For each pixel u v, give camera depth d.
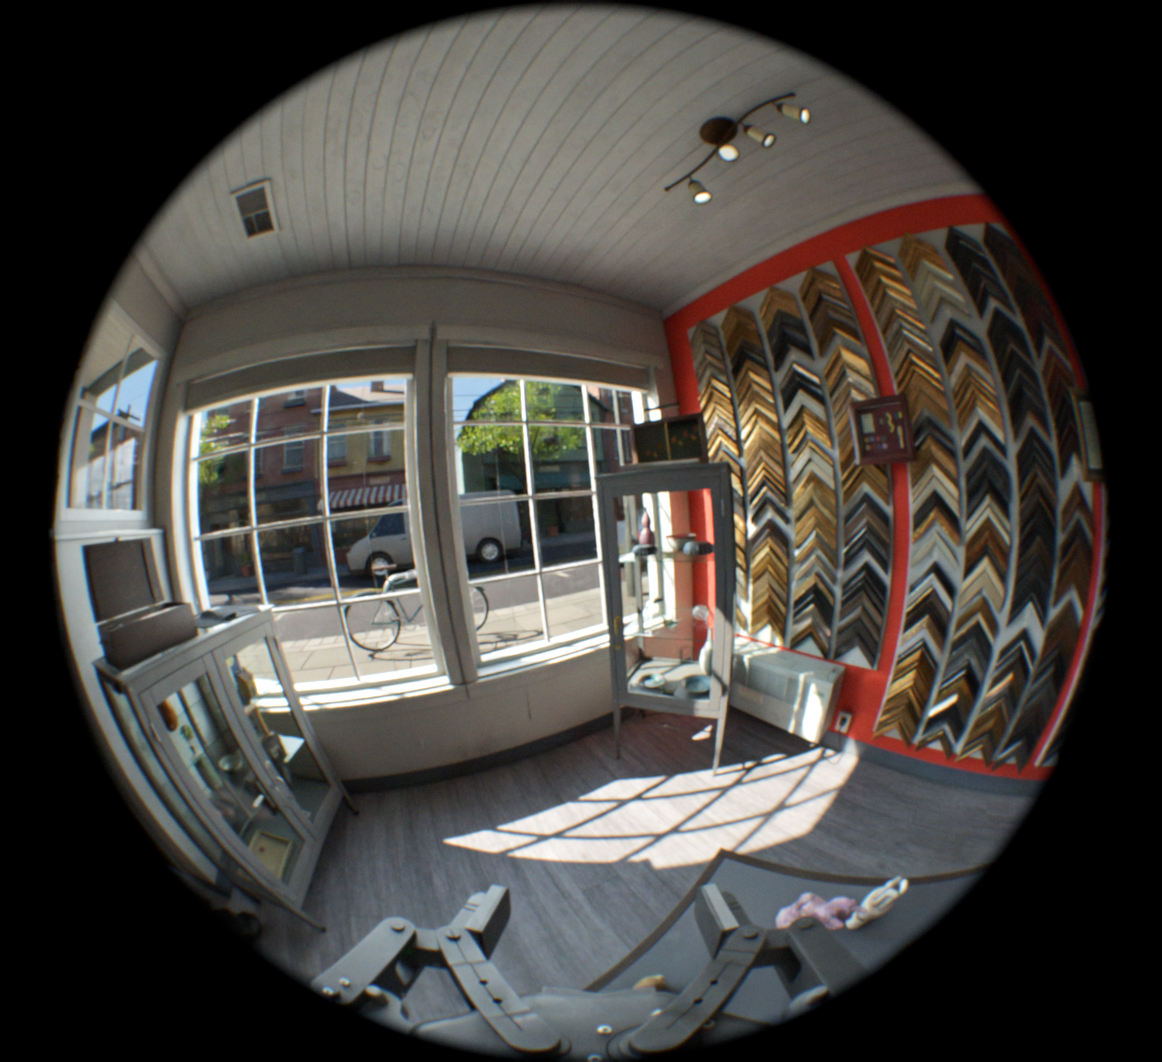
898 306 0.632
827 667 1.169
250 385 0.854
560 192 0.845
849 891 0.113
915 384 0.696
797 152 0.393
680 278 1.509
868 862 0.376
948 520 0.666
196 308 0.503
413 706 1.253
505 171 0.685
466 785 1.287
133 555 0.284
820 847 0.586
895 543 0.918
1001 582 0.432
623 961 0.127
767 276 1.168
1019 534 0.351
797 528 1.341
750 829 0.833
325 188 0.437
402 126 0.312
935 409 0.644
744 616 1.683
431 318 1.246
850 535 1.095
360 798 1.037
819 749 1.150
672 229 1.084
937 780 0.489
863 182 0.363
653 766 1.384
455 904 0.566
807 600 1.312
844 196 0.514
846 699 1.099
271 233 0.474
